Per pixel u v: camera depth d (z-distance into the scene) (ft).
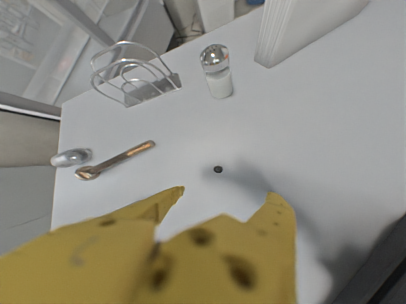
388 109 0.425
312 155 0.461
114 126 0.850
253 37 0.669
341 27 0.538
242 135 0.560
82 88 2.463
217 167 0.505
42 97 4.674
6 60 4.221
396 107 0.420
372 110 0.438
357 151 0.424
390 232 0.355
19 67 4.454
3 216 2.719
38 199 3.252
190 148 0.627
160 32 2.600
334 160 0.437
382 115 0.426
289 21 0.385
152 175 0.659
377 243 0.361
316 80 0.518
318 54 0.541
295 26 0.417
